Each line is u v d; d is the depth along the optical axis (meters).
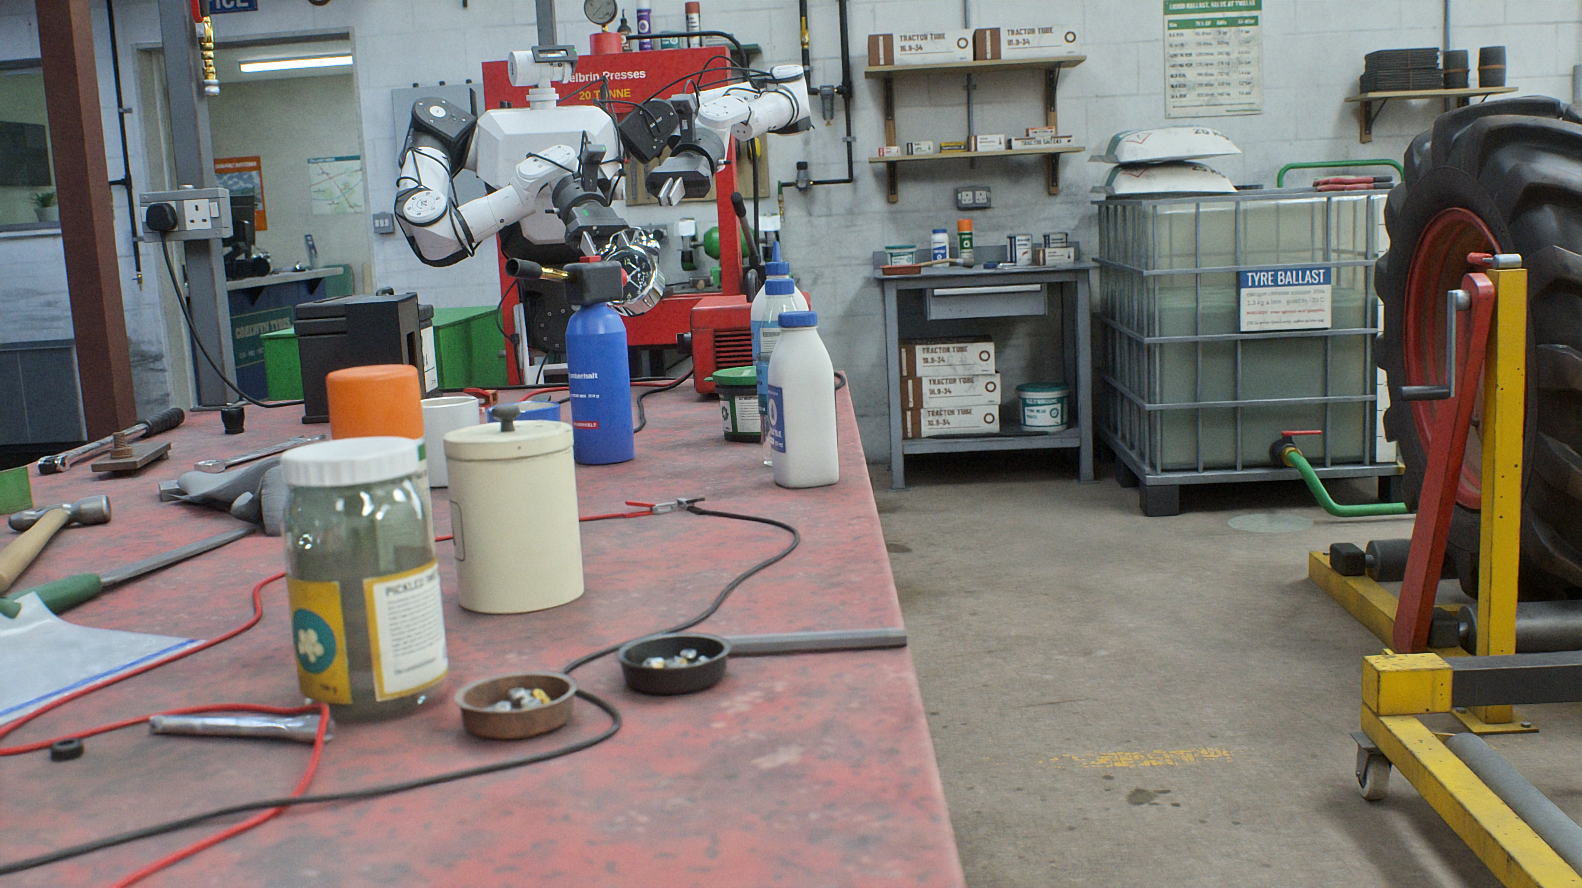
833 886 0.632
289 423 2.267
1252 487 5.538
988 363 5.828
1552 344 3.027
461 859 0.678
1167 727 3.129
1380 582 4.145
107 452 2.060
